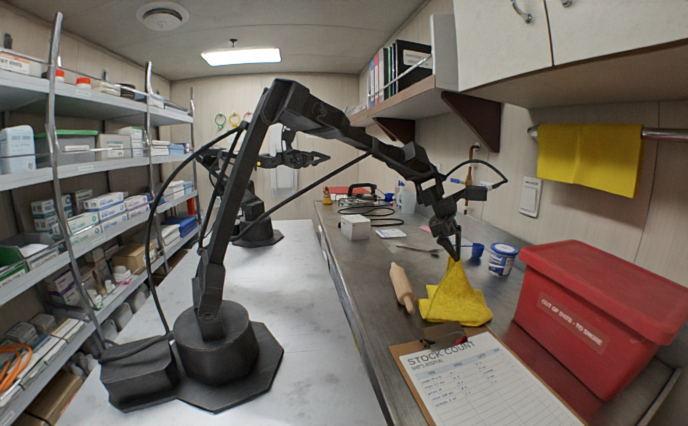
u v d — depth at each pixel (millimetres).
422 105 957
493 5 366
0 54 315
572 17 207
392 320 487
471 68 495
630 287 221
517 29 328
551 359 305
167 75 2124
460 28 499
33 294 726
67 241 743
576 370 250
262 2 1128
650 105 230
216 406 253
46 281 804
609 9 145
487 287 582
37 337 610
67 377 628
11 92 417
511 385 278
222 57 1880
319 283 611
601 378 198
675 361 154
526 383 272
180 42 1465
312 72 2547
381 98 1170
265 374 319
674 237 205
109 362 237
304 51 1942
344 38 1678
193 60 1870
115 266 1339
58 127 928
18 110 585
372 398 288
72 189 1101
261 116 292
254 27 1433
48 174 632
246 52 1837
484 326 431
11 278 439
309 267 699
